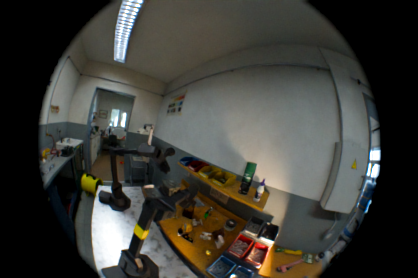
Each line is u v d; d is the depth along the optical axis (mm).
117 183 466
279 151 579
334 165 254
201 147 1078
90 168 1340
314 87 376
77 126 714
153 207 250
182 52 1040
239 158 781
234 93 869
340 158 201
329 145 317
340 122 235
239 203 718
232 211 743
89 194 738
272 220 505
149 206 242
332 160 288
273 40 503
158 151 490
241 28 506
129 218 391
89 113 921
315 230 222
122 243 190
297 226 352
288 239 352
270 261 244
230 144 851
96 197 341
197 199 903
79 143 697
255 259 239
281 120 583
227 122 894
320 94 348
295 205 425
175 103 1635
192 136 1201
